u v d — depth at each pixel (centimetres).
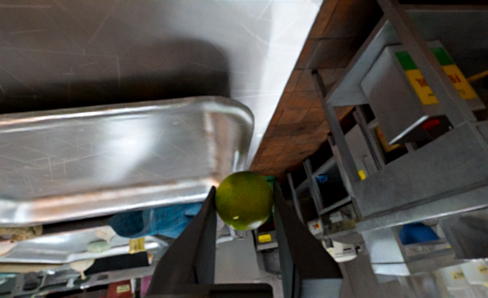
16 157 17.1
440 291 85.3
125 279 122.7
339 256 272.9
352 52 133.4
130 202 26.5
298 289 11.8
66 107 13.4
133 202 26.5
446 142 70.3
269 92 15.2
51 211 25.5
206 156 22.3
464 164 66.1
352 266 319.2
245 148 17.0
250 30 10.9
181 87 13.5
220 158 21.8
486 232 63.1
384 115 104.3
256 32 11.0
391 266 92.7
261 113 17.3
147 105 11.1
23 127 10.9
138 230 30.4
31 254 50.3
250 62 12.6
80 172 21.0
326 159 293.9
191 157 22.0
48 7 8.6
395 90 96.2
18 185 21.3
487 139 62.4
